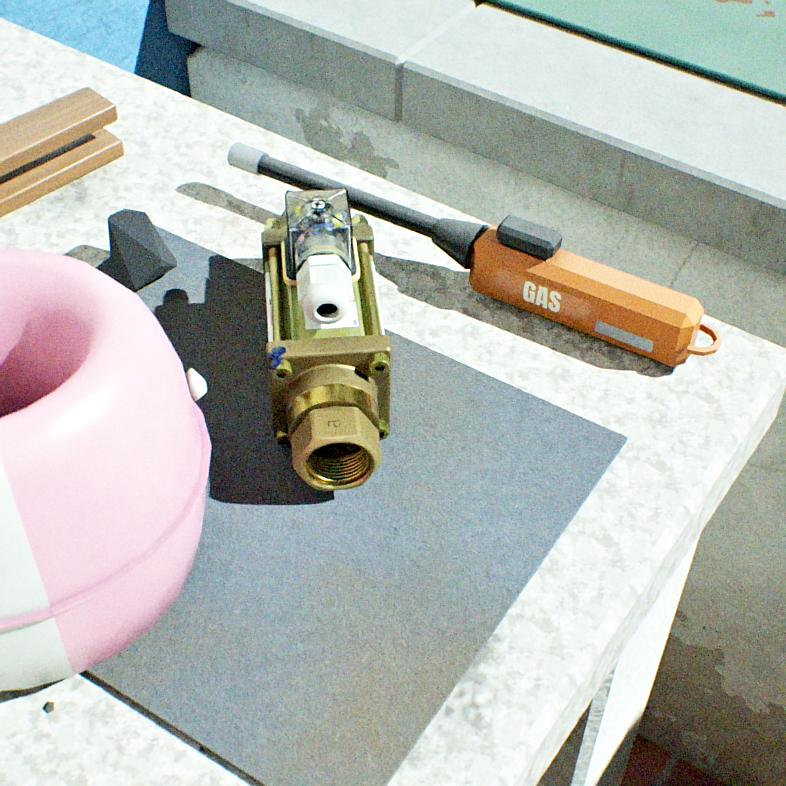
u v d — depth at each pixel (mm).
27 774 422
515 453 526
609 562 490
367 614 466
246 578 477
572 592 479
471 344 579
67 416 364
